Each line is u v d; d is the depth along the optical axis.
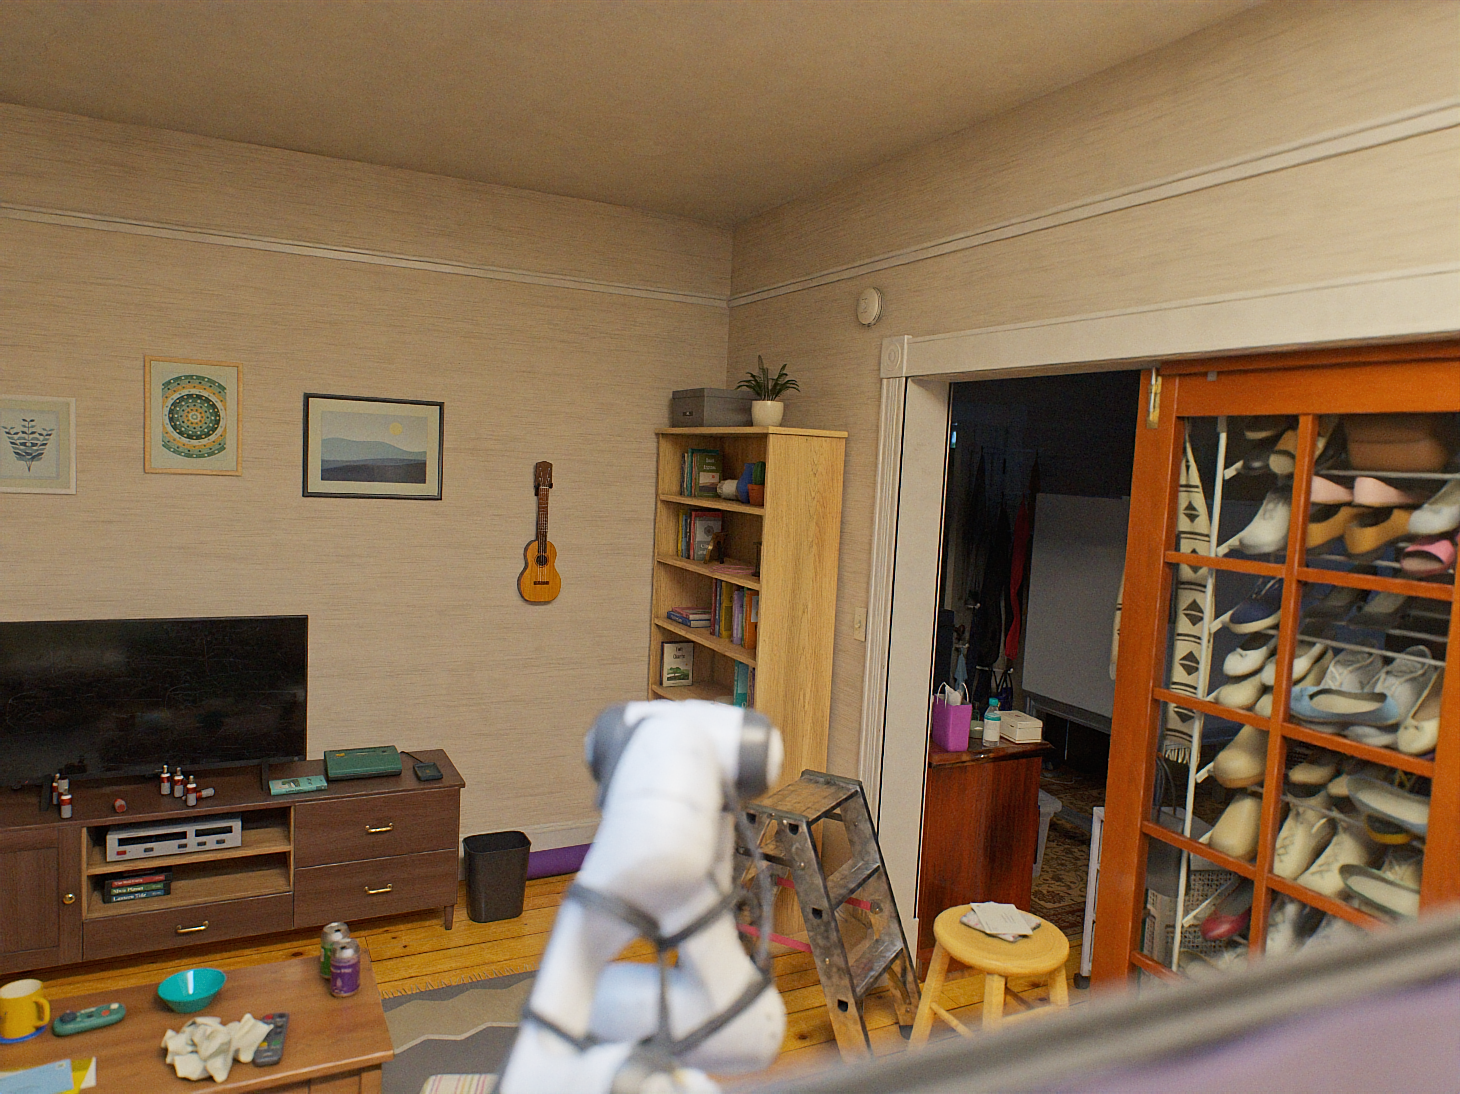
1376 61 1.911
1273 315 2.078
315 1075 2.117
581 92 2.851
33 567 3.347
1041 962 2.365
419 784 3.562
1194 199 2.271
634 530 4.294
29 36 2.639
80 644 3.220
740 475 4.222
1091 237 2.542
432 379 3.860
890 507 3.284
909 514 3.275
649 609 4.362
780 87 2.737
